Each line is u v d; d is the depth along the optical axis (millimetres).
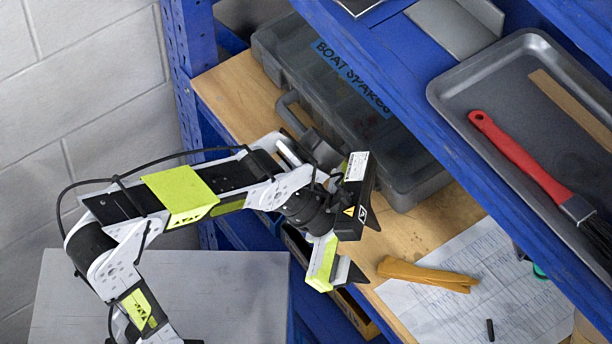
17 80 2135
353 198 1813
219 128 2239
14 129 2205
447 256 1986
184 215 1672
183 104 2351
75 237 1657
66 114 2255
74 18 2120
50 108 2223
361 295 2002
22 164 2272
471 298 1940
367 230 2023
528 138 1478
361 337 2305
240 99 2194
